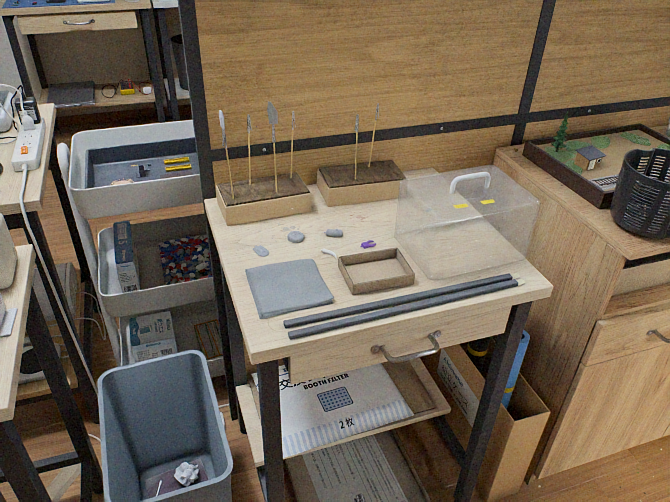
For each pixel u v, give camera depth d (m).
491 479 1.345
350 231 1.063
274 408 0.920
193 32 0.959
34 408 1.583
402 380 1.441
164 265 1.458
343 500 1.385
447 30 1.113
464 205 0.919
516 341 1.040
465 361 1.369
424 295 0.906
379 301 0.890
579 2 1.175
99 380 1.213
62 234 2.278
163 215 2.417
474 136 1.285
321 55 1.058
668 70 1.365
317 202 1.146
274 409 0.922
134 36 2.983
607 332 1.102
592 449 1.397
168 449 1.429
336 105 1.127
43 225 2.327
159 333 1.560
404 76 1.140
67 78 2.991
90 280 1.806
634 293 1.153
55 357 1.110
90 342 1.585
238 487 1.408
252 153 1.123
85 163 1.277
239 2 0.957
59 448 1.482
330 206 1.133
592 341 1.119
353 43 1.065
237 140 1.100
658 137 1.318
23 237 2.253
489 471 1.348
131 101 2.836
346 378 1.403
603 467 1.484
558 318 1.203
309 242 1.030
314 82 1.084
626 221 1.015
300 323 0.849
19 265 0.950
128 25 2.462
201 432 1.437
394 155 1.242
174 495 1.005
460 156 1.305
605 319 1.100
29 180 1.184
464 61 1.165
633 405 1.331
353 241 1.037
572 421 1.272
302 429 1.277
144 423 1.352
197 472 1.395
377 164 1.192
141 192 1.177
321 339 0.834
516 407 1.354
